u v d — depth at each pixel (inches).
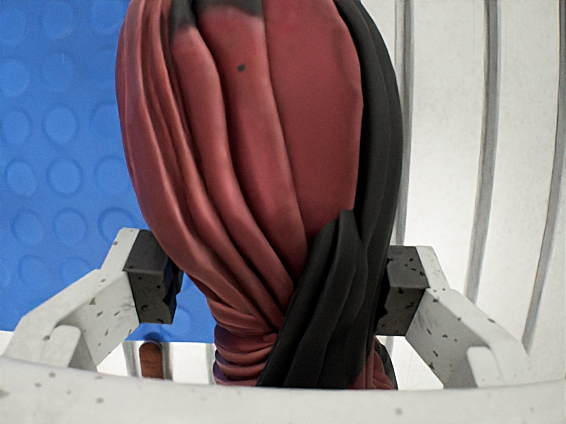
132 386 2.21
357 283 3.22
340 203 3.01
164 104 2.84
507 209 8.83
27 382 2.12
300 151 2.80
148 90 2.96
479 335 2.99
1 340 9.58
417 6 7.68
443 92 8.15
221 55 2.69
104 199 8.48
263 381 3.46
